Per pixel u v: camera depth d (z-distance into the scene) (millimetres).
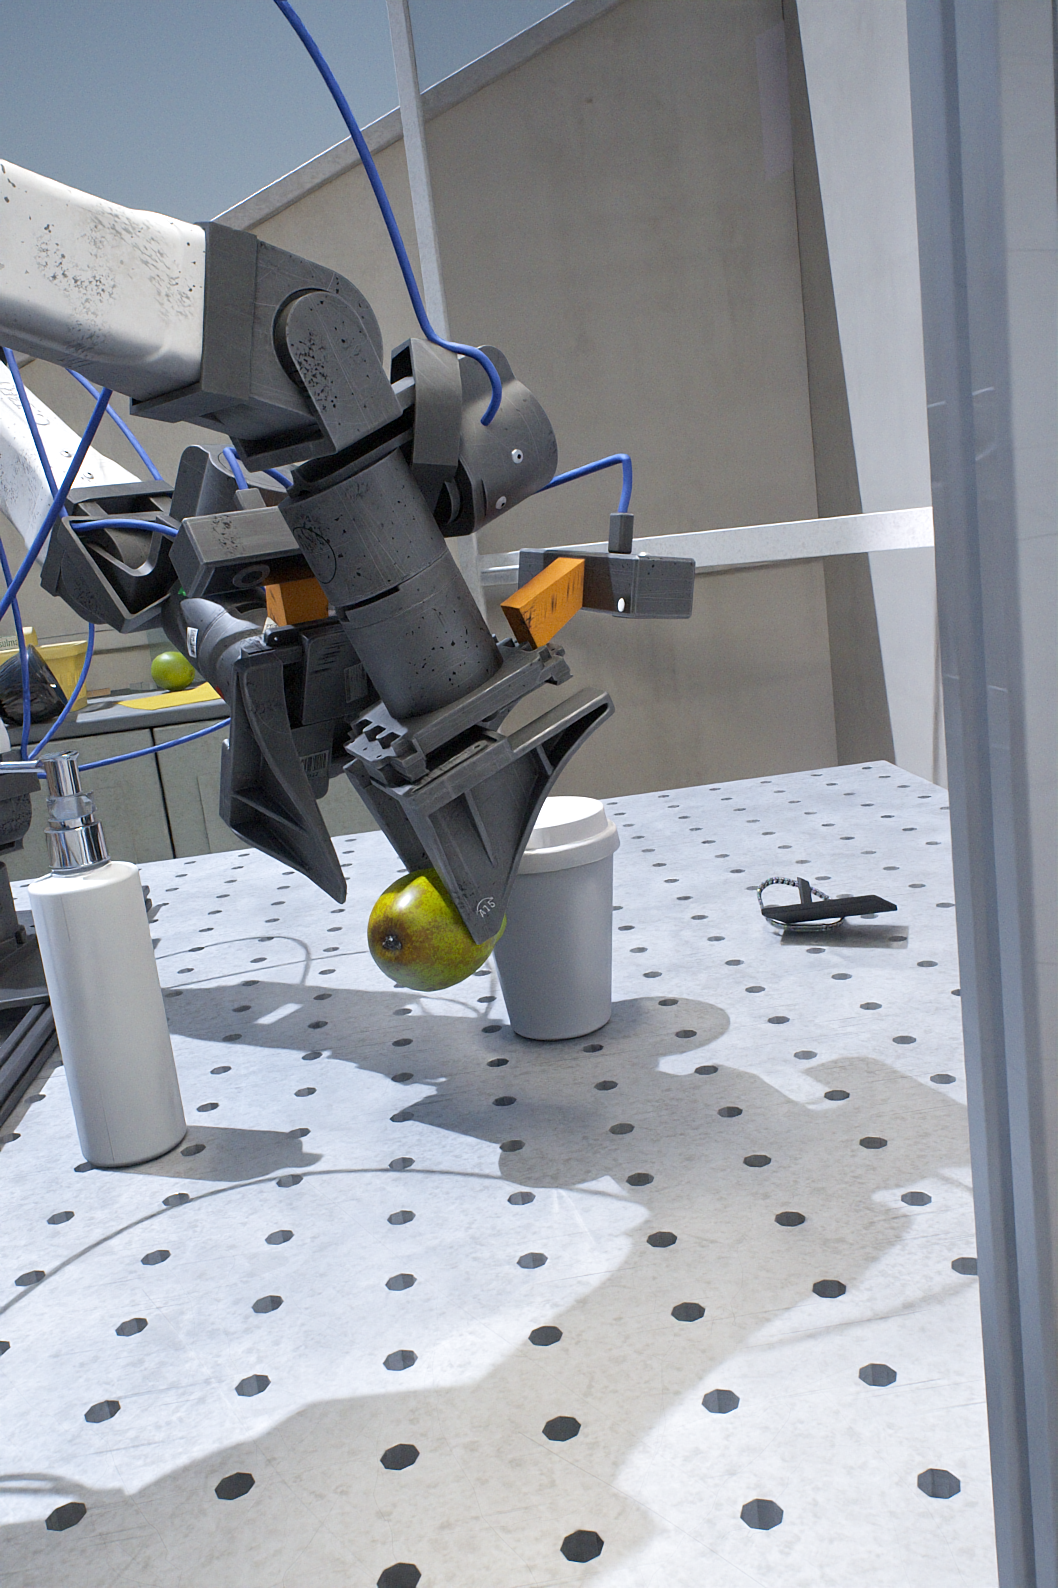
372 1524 403
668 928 927
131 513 757
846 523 1786
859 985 780
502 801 581
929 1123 606
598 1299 502
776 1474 403
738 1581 366
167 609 730
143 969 655
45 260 459
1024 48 127
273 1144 667
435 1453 430
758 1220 543
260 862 1276
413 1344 489
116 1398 480
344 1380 473
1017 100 128
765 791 1311
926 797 1215
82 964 638
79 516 721
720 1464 410
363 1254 554
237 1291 539
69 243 463
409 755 555
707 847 1128
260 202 2142
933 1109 619
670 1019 764
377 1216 584
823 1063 681
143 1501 426
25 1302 551
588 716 581
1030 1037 148
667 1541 383
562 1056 731
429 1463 426
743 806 1259
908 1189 553
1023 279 131
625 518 592
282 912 1091
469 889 585
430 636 562
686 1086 674
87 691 2191
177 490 712
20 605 2253
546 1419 440
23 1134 718
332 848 642
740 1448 416
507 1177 604
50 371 2187
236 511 617
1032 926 145
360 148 527
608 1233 547
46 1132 717
